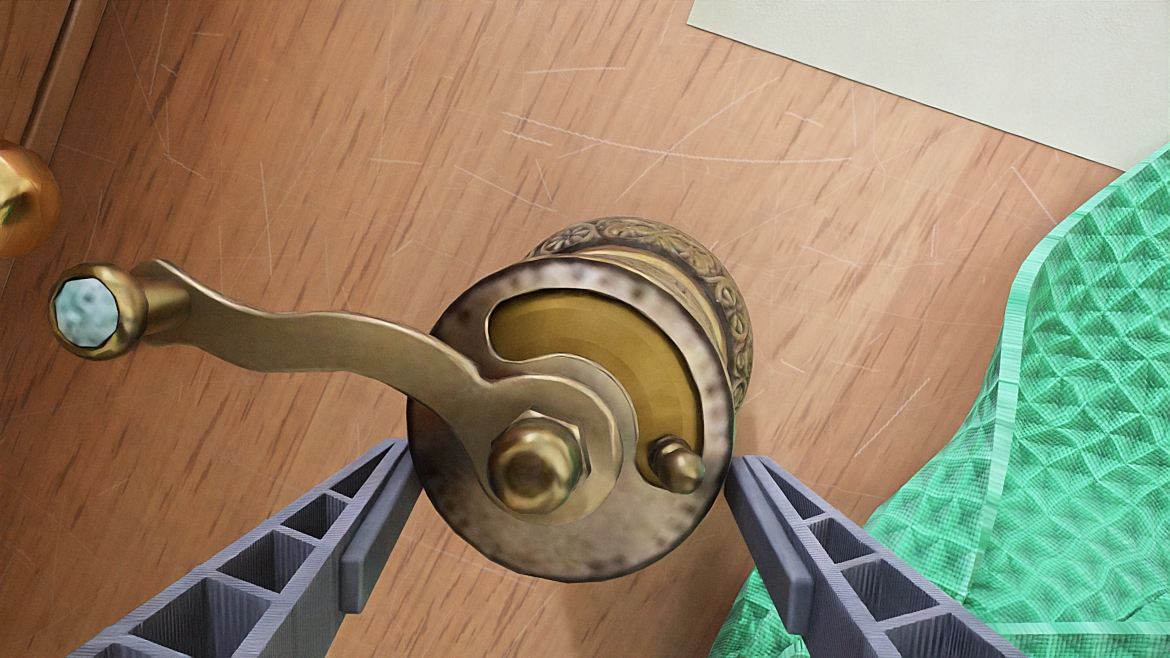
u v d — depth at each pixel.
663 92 0.163
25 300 0.189
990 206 0.157
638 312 0.086
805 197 0.161
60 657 0.198
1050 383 0.155
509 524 0.088
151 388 0.186
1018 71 0.153
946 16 0.154
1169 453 0.154
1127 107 0.151
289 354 0.080
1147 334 0.152
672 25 0.161
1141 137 0.151
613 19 0.163
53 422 0.191
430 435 0.090
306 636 0.063
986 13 0.153
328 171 0.175
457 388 0.078
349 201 0.175
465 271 0.173
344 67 0.172
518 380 0.077
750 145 0.162
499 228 0.171
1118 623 0.127
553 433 0.070
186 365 0.185
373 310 0.177
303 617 0.062
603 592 0.176
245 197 0.178
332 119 0.174
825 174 0.160
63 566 0.195
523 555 0.090
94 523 0.192
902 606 0.070
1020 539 0.149
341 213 0.175
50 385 0.190
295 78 0.174
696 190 0.164
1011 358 0.140
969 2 0.153
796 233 0.162
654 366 0.086
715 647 0.159
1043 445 0.157
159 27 0.177
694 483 0.080
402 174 0.173
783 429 0.167
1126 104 0.151
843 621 0.064
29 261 0.187
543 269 0.087
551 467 0.069
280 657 0.057
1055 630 0.127
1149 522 0.153
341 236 0.176
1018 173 0.155
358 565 0.071
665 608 0.174
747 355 0.141
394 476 0.090
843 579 0.068
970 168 0.156
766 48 0.159
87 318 0.069
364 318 0.078
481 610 0.181
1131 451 0.154
